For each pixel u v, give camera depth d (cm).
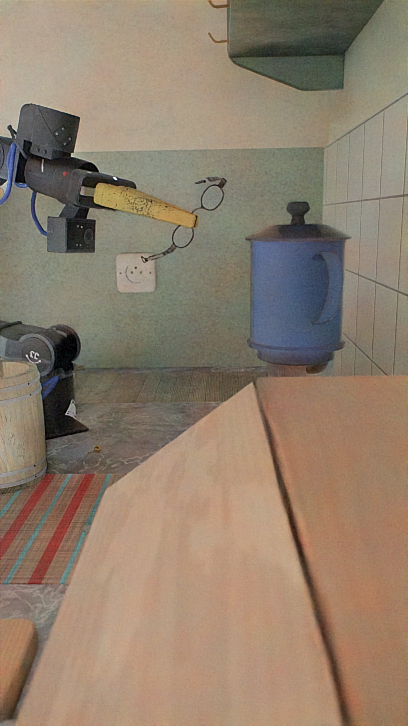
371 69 87.4
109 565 33.5
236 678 18.6
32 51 120.2
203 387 115.1
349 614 18.7
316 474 28.9
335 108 115.0
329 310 55.2
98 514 43.1
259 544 24.5
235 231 127.3
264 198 125.6
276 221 126.6
